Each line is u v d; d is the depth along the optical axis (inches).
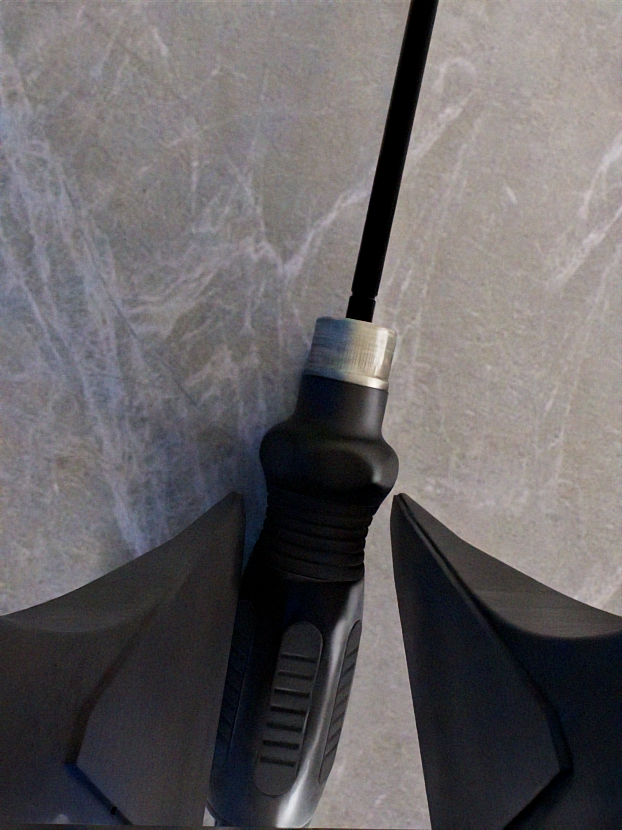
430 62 6.17
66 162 5.93
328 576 5.27
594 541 6.55
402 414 6.31
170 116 5.99
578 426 6.47
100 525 6.12
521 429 6.42
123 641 2.69
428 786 4.42
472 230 6.28
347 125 6.13
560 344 6.42
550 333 6.40
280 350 6.18
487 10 6.19
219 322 6.12
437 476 6.37
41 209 5.93
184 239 6.05
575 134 6.32
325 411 5.33
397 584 5.43
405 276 6.25
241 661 5.35
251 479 6.22
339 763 6.43
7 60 5.84
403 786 6.50
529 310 6.37
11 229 5.92
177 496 6.16
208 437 6.16
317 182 6.13
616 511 6.55
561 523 6.51
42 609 2.95
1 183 5.89
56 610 2.93
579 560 6.54
